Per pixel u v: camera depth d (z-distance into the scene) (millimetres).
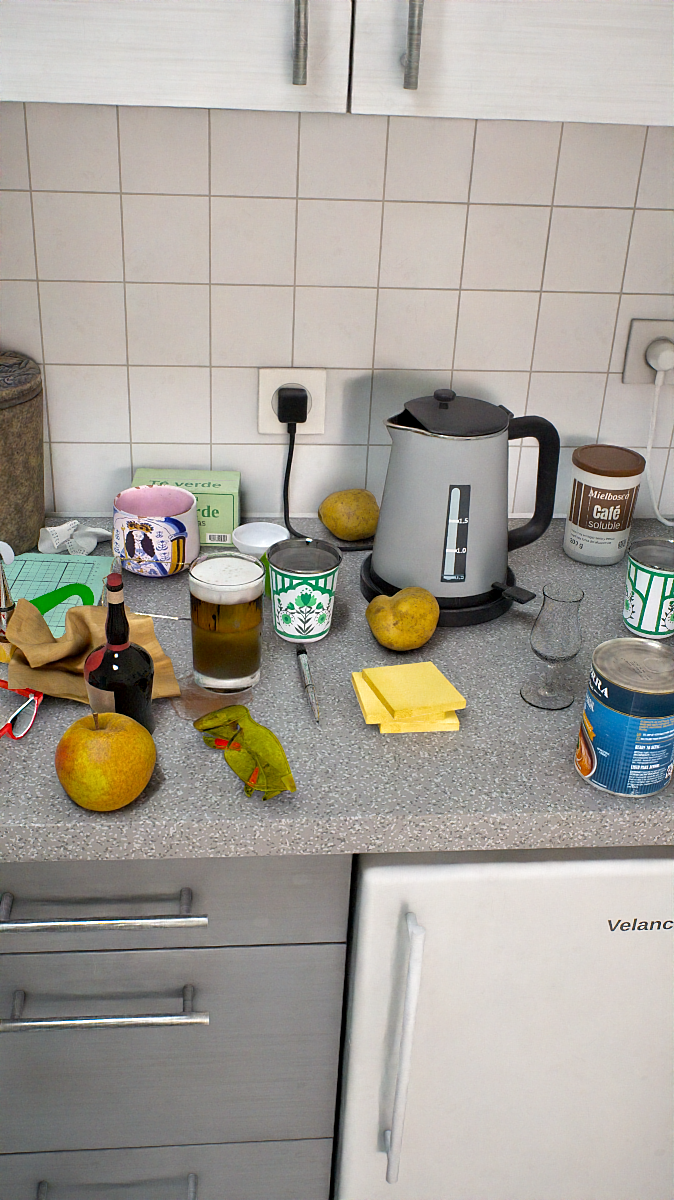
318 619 1213
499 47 988
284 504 1483
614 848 1059
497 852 1047
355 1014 1103
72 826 960
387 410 1457
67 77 970
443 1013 1107
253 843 986
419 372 1437
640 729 988
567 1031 1135
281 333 1398
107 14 950
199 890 1058
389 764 1050
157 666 1167
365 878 1024
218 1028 1147
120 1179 1245
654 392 1477
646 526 1538
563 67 1000
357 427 1464
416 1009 1041
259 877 1057
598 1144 1225
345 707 1128
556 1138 1214
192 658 1196
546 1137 1211
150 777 980
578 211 1359
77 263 1337
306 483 1495
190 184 1306
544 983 1099
